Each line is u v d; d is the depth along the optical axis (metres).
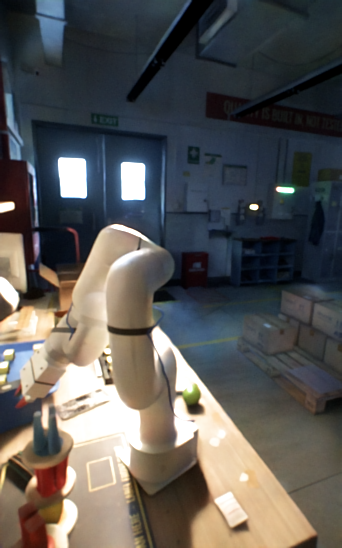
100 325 0.593
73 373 1.034
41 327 1.386
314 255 5.715
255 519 0.581
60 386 0.961
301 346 2.728
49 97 3.863
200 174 4.837
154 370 0.518
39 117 3.867
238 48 2.716
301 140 5.366
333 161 5.782
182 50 4.258
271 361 2.510
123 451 0.713
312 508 1.450
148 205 4.781
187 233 4.968
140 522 0.566
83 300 0.604
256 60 4.478
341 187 5.392
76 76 3.924
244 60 4.490
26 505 0.435
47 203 4.241
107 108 4.137
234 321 3.673
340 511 1.444
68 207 4.354
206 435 0.780
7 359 1.074
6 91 2.852
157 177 4.741
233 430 0.801
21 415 0.789
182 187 4.771
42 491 0.513
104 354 1.141
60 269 1.840
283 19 2.282
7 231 2.246
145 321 0.491
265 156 5.208
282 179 5.436
